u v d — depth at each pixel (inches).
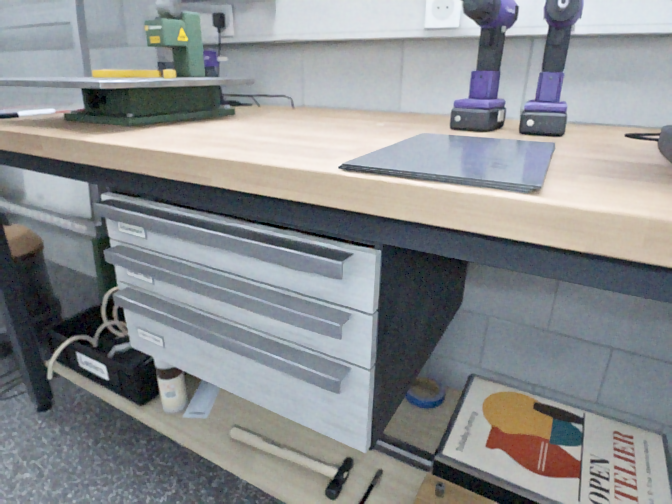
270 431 42.58
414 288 28.54
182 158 22.68
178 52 40.04
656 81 34.88
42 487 43.79
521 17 36.32
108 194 31.41
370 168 18.05
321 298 24.24
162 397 44.03
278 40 48.32
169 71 33.92
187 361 32.96
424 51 43.04
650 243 13.55
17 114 38.07
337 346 24.82
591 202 14.65
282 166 19.70
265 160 20.80
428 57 43.04
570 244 14.73
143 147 24.05
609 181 17.60
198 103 39.38
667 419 42.82
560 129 29.44
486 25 30.13
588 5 33.83
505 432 38.56
